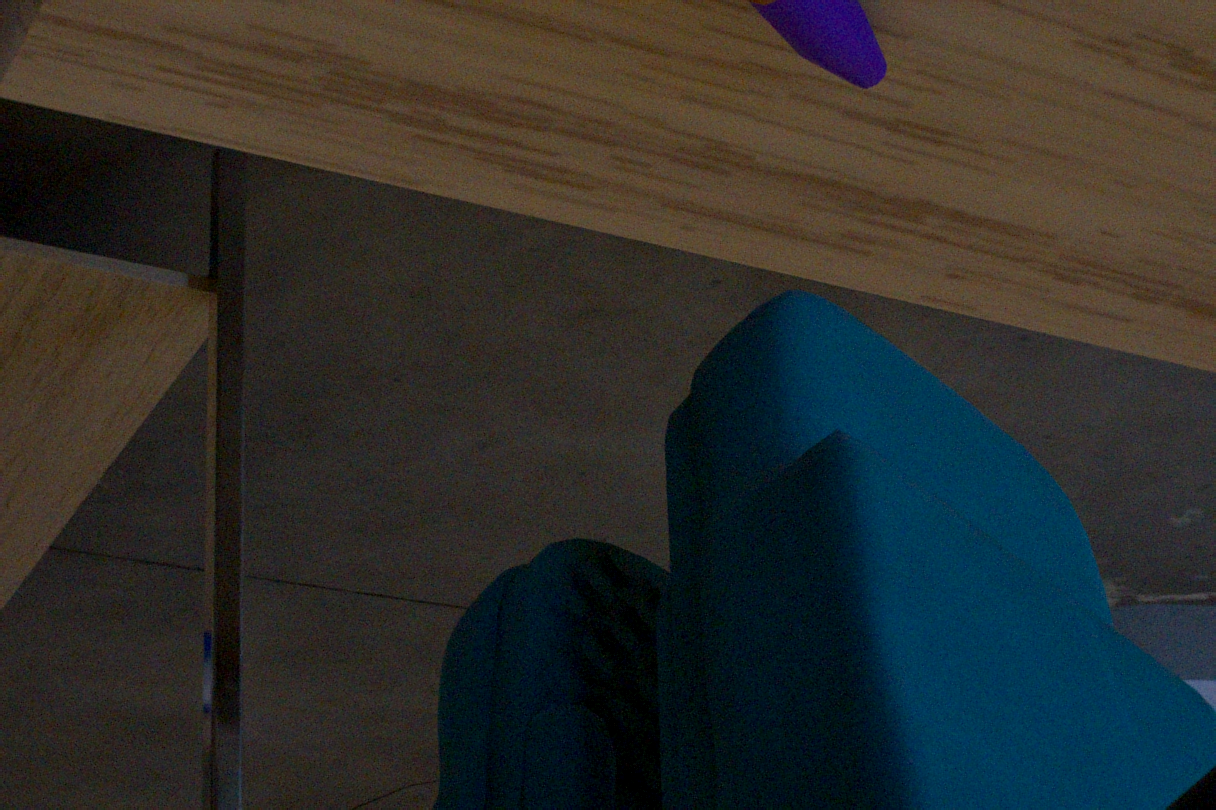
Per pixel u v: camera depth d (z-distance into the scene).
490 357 2.406
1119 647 0.128
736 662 0.116
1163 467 2.736
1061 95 0.352
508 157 0.358
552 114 0.348
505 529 2.779
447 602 2.962
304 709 3.268
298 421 2.505
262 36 0.327
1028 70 0.345
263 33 0.327
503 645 0.146
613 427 2.561
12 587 2.447
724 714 0.114
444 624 3.025
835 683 0.107
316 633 3.027
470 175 0.362
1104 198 0.378
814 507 0.119
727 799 0.108
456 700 0.146
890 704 0.103
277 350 2.367
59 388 2.073
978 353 2.460
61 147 2.028
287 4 0.321
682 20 0.330
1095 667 0.123
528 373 2.441
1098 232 0.387
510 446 2.587
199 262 2.209
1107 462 2.715
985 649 0.115
